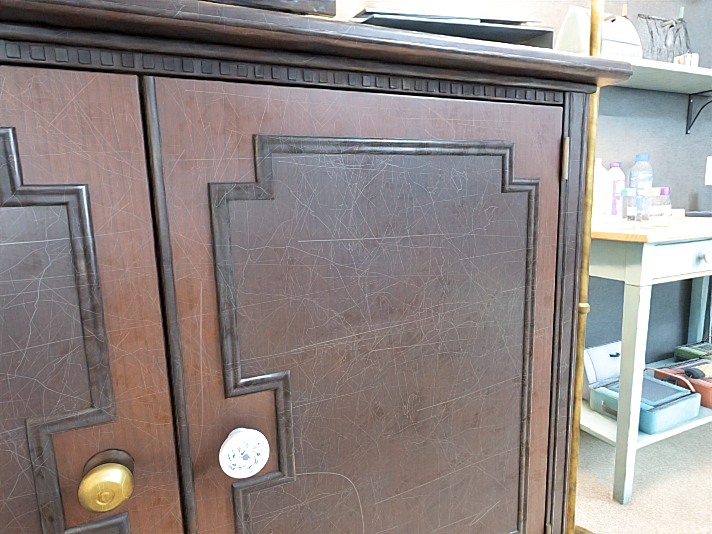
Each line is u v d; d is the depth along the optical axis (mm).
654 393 1409
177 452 435
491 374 540
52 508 362
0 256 328
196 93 367
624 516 1223
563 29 1345
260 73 385
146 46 342
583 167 553
